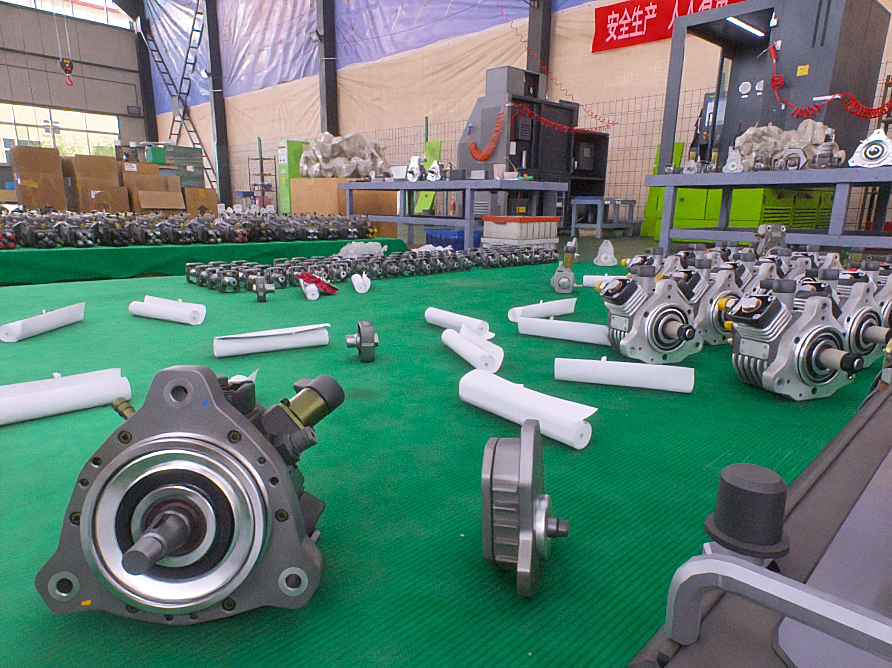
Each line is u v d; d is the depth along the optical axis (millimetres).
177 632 346
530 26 9012
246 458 340
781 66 4461
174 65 19724
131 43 21082
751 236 2732
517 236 3922
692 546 440
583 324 1064
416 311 1323
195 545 334
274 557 344
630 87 8376
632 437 643
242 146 17204
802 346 752
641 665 118
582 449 608
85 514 329
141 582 337
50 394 672
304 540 353
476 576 398
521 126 6709
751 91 5695
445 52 10853
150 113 21640
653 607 372
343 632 346
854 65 4540
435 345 1035
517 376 859
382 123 12432
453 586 388
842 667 103
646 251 1421
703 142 6932
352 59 12850
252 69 15958
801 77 4379
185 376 335
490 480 378
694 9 7553
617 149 8641
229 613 346
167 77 20328
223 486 334
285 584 346
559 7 9012
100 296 1445
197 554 333
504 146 6581
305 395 424
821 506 161
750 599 101
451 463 567
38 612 364
